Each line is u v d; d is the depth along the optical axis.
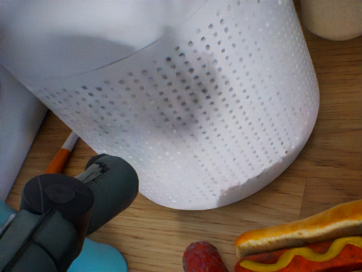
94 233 0.401
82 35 0.222
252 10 0.260
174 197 0.357
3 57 0.250
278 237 0.289
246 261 0.283
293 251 0.277
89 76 0.245
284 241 0.290
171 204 0.372
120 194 0.128
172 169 0.319
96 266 0.339
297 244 0.292
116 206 0.127
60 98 0.268
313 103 0.361
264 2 0.268
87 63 0.237
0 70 0.530
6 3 0.207
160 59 0.242
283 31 0.295
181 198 0.356
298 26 0.326
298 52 0.322
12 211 0.288
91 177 0.126
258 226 0.349
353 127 0.360
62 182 0.117
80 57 0.233
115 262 0.361
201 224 0.367
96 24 0.218
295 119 0.339
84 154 0.450
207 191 0.345
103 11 0.214
